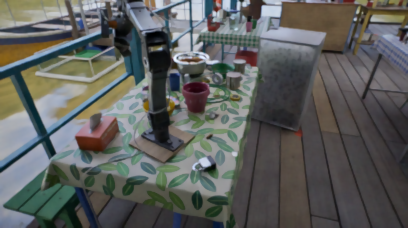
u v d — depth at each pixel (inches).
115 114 48.58
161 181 33.69
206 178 34.18
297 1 158.67
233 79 56.63
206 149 39.44
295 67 79.81
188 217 61.03
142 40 29.89
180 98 54.16
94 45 220.40
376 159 78.63
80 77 176.01
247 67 69.84
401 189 68.28
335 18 157.69
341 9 154.22
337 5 153.68
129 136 42.42
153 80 32.73
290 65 80.36
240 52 116.69
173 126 44.98
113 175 34.88
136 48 82.34
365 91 110.63
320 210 62.49
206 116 47.81
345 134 90.19
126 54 44.20
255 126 94.66
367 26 234.84
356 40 167.28
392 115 101.16
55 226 54.22
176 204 33.80
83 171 36.29
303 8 159.66
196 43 107.85
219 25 111.64
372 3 153.55
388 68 145.98
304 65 78.01
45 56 53.04
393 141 86.57
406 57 79.43
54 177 38.73
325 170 74.48
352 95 116.37
